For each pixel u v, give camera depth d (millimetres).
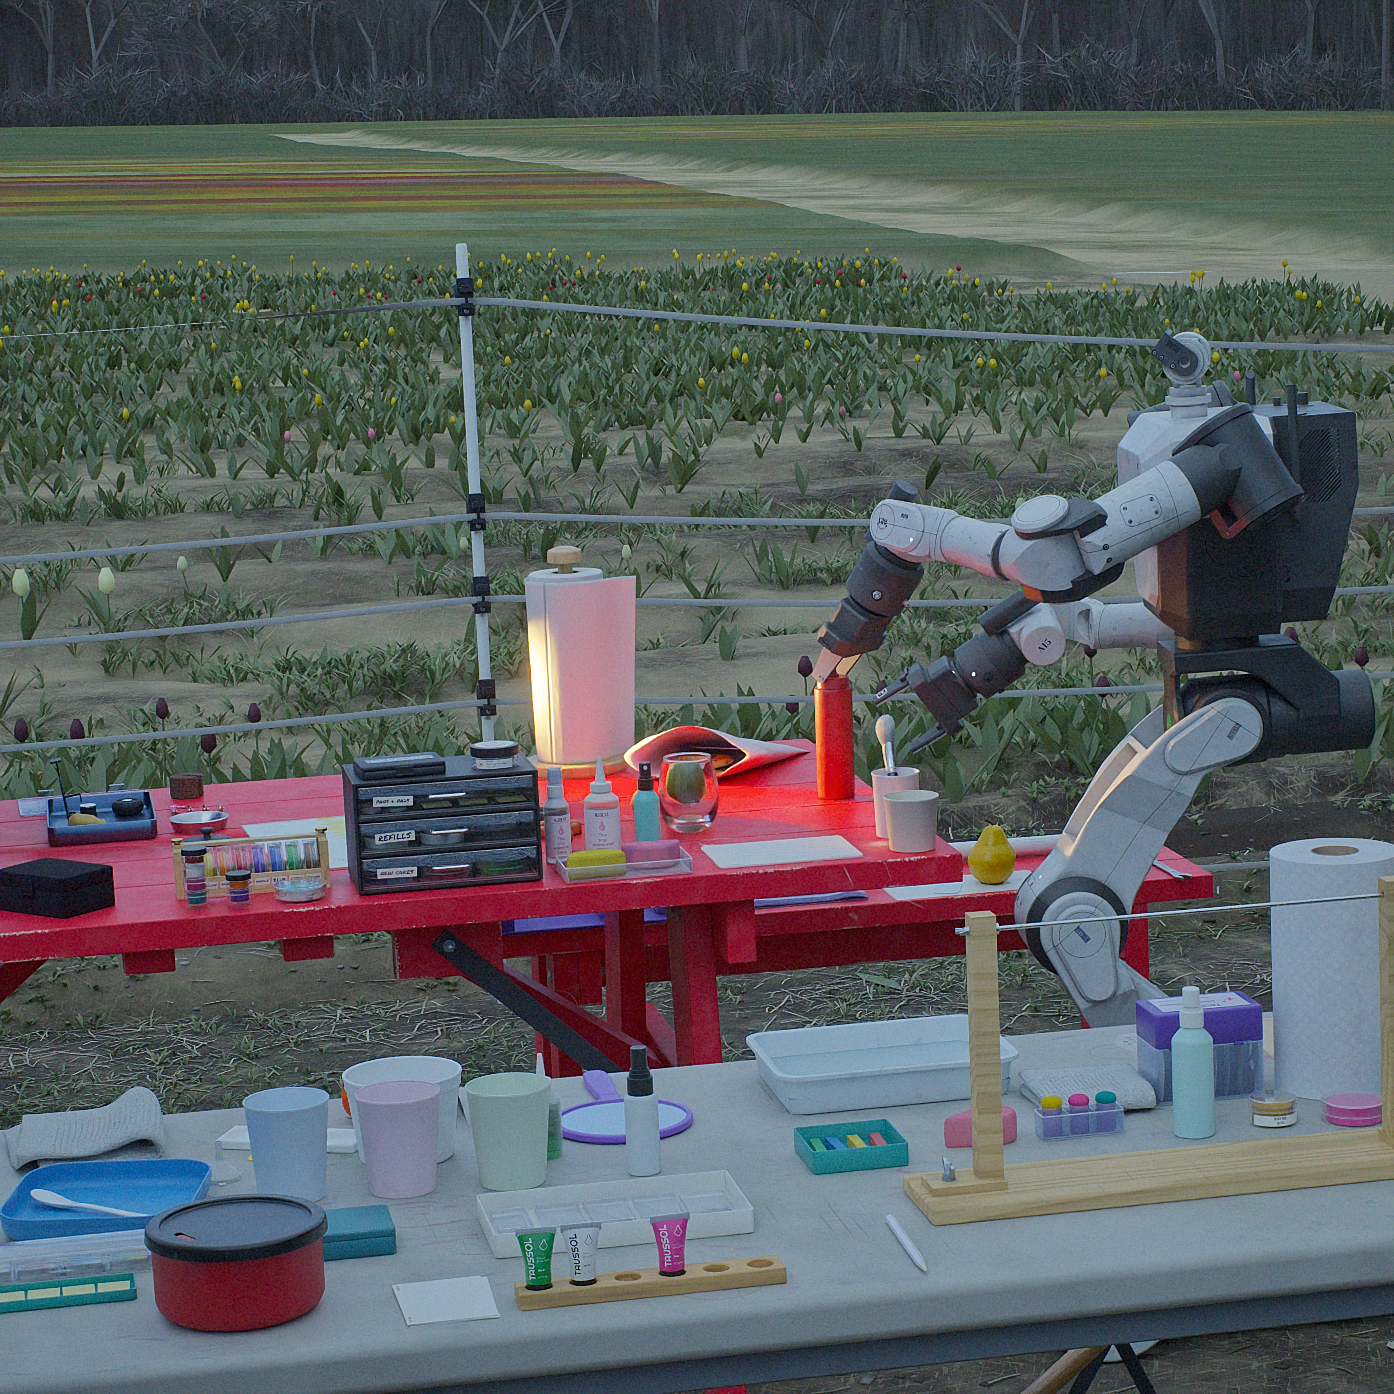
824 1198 3180
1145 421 4996
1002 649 5264
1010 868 5822
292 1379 2842
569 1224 2929
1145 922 5830
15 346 25113
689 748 5466
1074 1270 2959
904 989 6981
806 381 20860
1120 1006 4994
